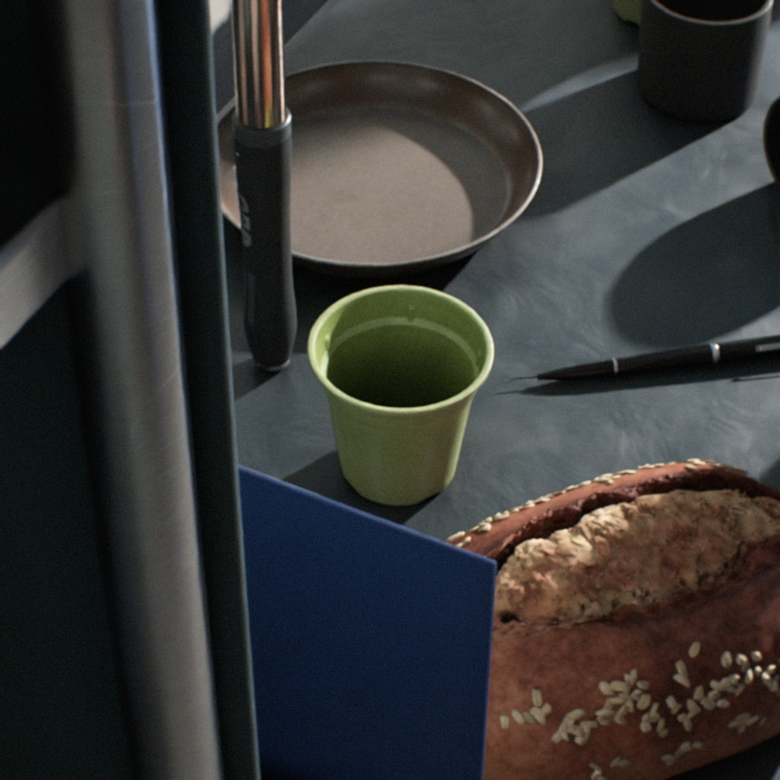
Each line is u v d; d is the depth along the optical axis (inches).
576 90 53.67
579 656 35.92
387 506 42.93
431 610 27.46
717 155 51.71
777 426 44.70
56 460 20.09
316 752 30.97
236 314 47.21
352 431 41.47
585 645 36.01
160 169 16.00
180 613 19.35
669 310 47.42
